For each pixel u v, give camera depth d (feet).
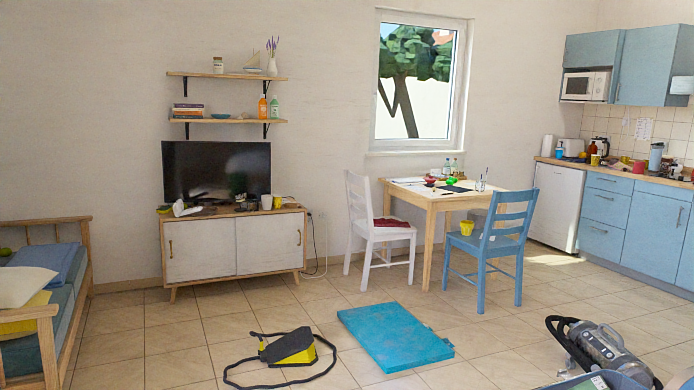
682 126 12.739
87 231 9.841
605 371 4.580
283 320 9.568
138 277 10.757
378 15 12.047
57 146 9.500
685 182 11.004
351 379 7.678
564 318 8.574
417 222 13.755
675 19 12.745
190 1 9.921
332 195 12.378
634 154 14.040
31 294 6.231
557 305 10.766
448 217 13.756
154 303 10.102
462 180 12.886
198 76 9.770
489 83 13.713
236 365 7.890
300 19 10.981
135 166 10.198
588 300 11.101
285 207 10.812
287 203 10.953
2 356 5.842
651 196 11.777
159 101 10.107
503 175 14.756
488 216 9.700
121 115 9.860
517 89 14.207
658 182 11.469
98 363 7.853
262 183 10.566
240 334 8.956
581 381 4.463
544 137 14.863
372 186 12.832
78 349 8.249
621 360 7.082
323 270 12.345
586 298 11.214
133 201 10.342
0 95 8.919
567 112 15.309
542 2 13.859
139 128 10.061
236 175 10.399
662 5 13.039
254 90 10.904
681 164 12.820
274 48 10.407
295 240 10.884
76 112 9.505
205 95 10.475
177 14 9.874
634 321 10.114
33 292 6.295
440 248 14.314
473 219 13.781
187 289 10.866
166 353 8.223
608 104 14.730
